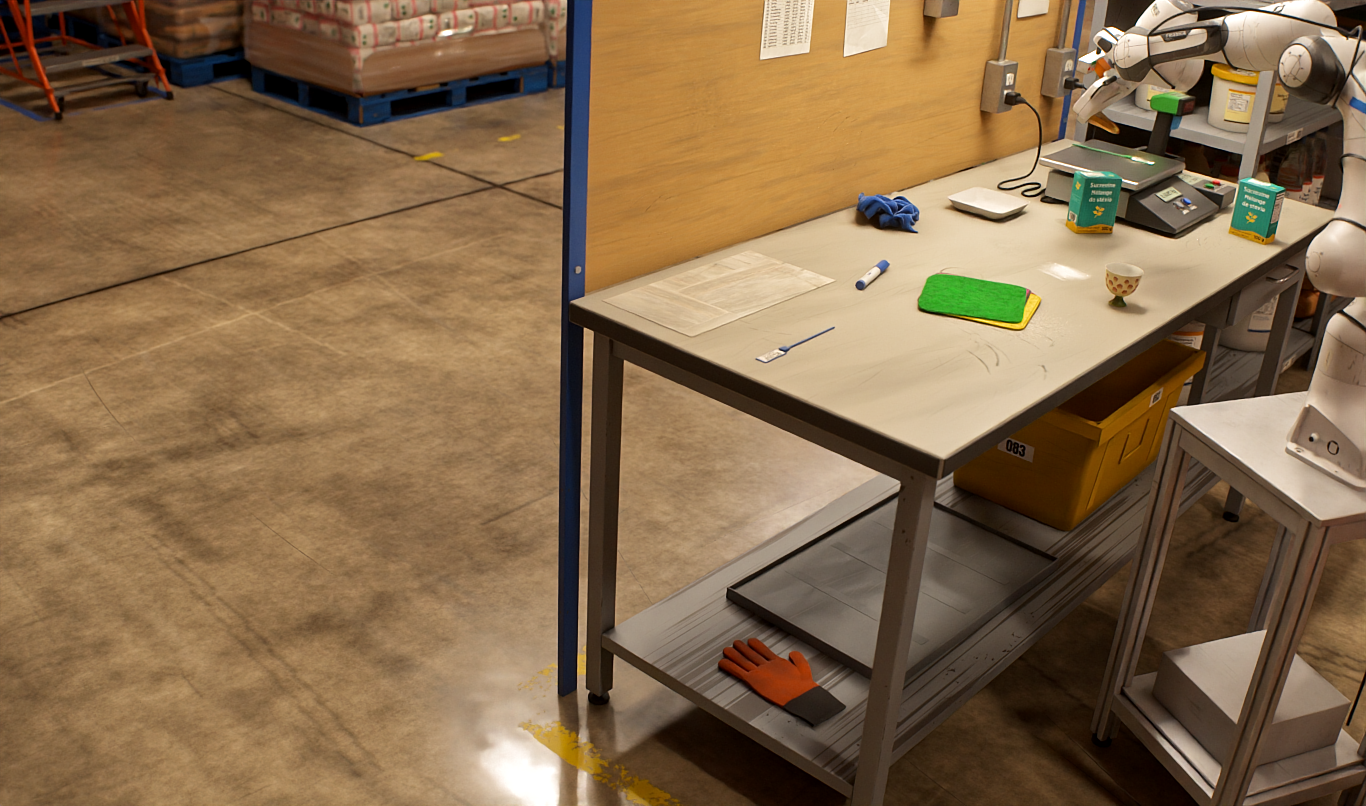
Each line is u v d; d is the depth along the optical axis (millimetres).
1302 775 2312
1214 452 2191
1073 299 2422
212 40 7061
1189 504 3165
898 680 2098
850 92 2692
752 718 2364
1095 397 3405
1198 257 2683
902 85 2825
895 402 1994
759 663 2490
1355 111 1998
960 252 2615
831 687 2454
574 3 2056
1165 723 2437
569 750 2527
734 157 2486
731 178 2501
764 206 2608
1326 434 2109
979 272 2519
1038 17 3171
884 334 2224
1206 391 3863
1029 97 3271
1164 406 3166
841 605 2663
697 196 2445
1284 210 3037
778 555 2848
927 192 2964
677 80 2296
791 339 2184
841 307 2321
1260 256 2718
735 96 2426
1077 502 2943
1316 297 4412
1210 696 2351
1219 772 2316
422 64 6508
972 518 2972
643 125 2272
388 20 6373
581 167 2195
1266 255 2727
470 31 6767
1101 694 2565
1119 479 3126
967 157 3139
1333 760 2350
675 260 2461
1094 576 2831
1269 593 2571
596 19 2104
